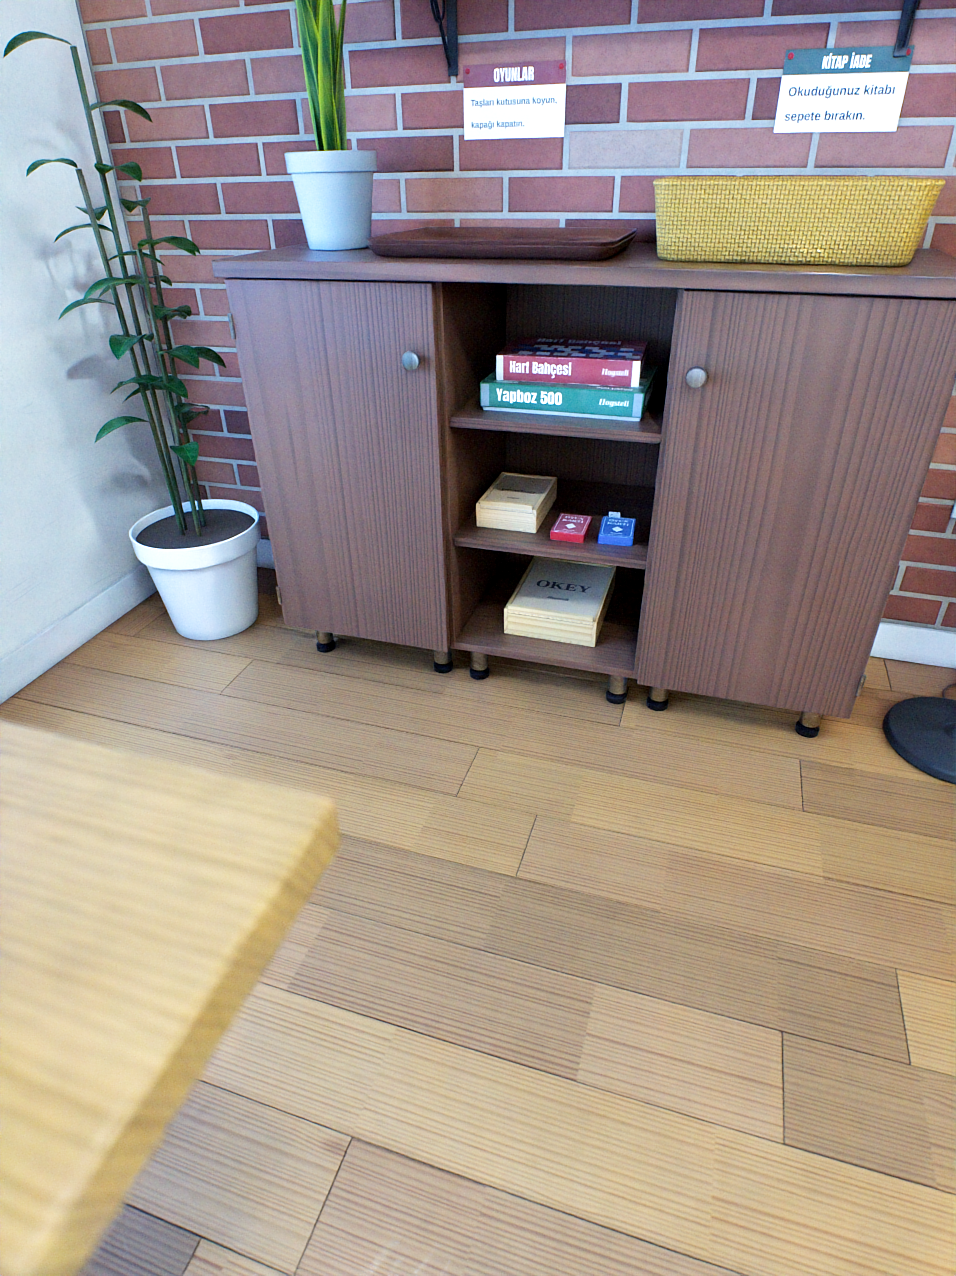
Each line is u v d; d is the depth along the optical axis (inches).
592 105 53.66
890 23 46.42
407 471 55.21
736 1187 32.88
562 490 66.31
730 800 53.26
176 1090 9.59
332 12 51.09
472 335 55.48
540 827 51.40
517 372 53.43
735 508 49.09
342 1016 40.06
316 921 45.22
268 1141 34.82
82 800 13.07
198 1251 31.14
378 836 50.93
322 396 54.19
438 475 54.59
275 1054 38.34
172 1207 32.53
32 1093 8.85
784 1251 30.81
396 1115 35.75
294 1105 36.20
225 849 12.08
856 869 47.81
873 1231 31.30
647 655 56.99
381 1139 34.85
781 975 41.64
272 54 58.40
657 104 52.46
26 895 11.34
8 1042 9.38
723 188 42.06
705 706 62.51
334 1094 36.62
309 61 49.77
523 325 62.90
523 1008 40.31
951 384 41.62
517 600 64.23
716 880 47.31
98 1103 8.75
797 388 44.22
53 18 58.99
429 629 62.21
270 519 61.43
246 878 11.58
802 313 42.13
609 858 48.99
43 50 58.66
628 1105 35.96
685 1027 39.23
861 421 44.05
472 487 61.18
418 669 67.79
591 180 56.15
